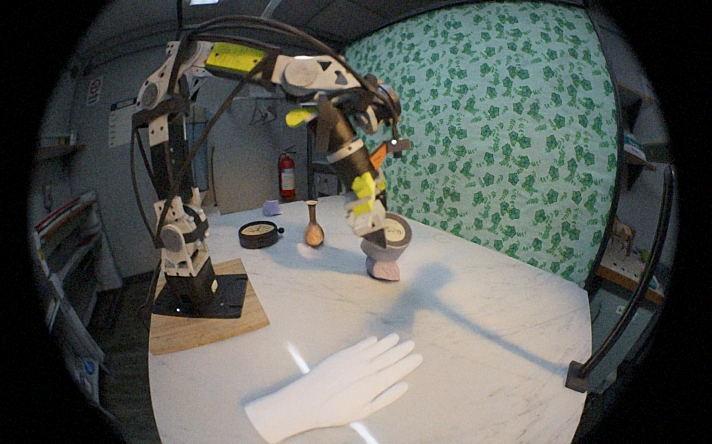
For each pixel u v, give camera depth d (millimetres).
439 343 270
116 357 384
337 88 231
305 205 973
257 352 243
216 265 424
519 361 193
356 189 254
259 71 204
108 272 830
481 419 125
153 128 181
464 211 631
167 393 114
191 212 267
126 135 845
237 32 1159
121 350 465
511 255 511
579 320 207
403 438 127
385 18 1240
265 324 295
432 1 868
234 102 1440
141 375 422
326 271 472
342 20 1306
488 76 443
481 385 178
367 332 303
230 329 259
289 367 228
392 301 377
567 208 347
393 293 400
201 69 214
